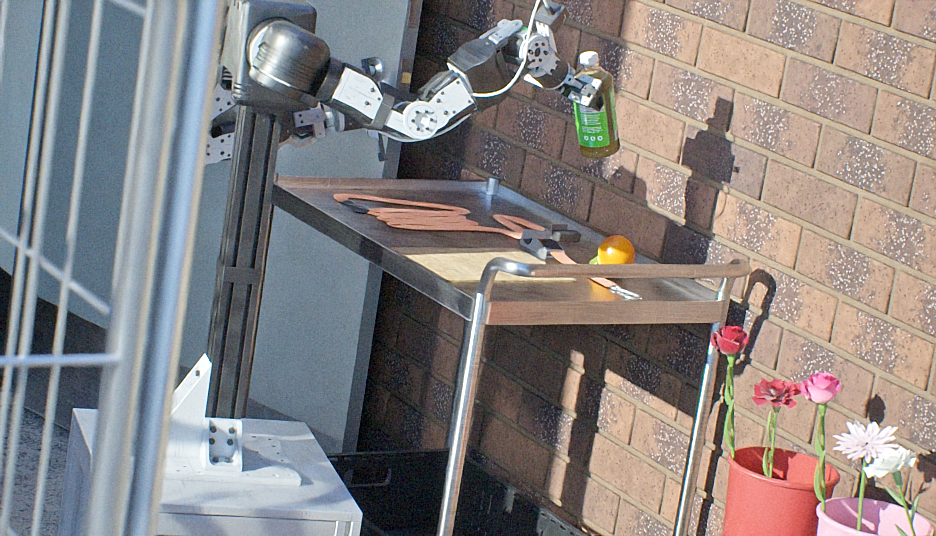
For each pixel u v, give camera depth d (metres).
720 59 4.549
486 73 4.185
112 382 1.671
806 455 4.079
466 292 4.322
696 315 4.424
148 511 1.702
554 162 4.995
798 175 4.367
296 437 4.589
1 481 5.544
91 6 5.742
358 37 5.161
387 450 5.505
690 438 4.517
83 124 1.790
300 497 4.294
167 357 1.677
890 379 4.183
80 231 5.820
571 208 4.933
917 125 4.120
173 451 4.361
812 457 4.073
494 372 5.159
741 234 4.496
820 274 4.318
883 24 4.192
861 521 3.753
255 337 4.895
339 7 5.193
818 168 4.324
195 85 1.636
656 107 4.718
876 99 4.214
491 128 5.184
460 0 5.271
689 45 4.626
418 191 4.995
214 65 1.638
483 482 4.993
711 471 4.576
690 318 4.419
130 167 1.726
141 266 1.651
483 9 5.199
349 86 4.111
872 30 4.215
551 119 4.992
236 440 4.367
